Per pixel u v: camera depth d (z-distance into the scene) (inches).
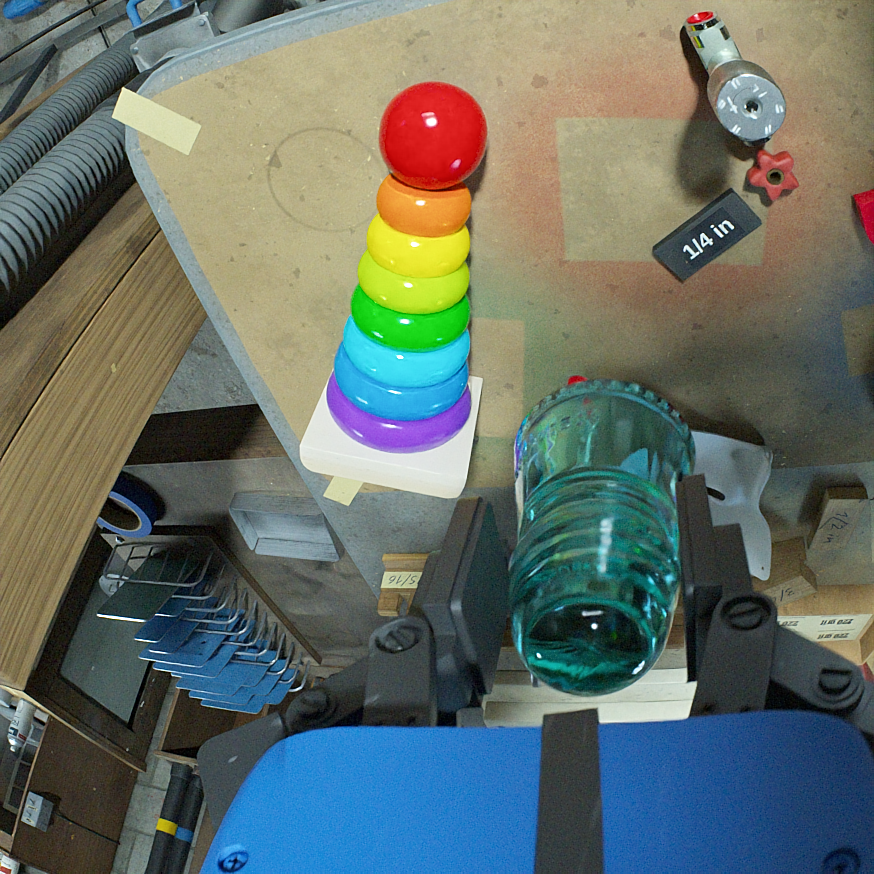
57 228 17.33
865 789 2.84
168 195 16.42
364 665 5.47
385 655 5.21
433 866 3.12
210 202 16.48
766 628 4.43
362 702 5.12
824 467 20.01
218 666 39.03
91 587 90.49
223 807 4.50
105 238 18.71
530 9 11.91
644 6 11.38
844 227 14.04
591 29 12.01
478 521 6.39
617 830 3.08
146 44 23.41
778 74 11.76
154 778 91.09
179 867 72.07
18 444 14.16
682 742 3.54
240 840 3.55
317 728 4.96
